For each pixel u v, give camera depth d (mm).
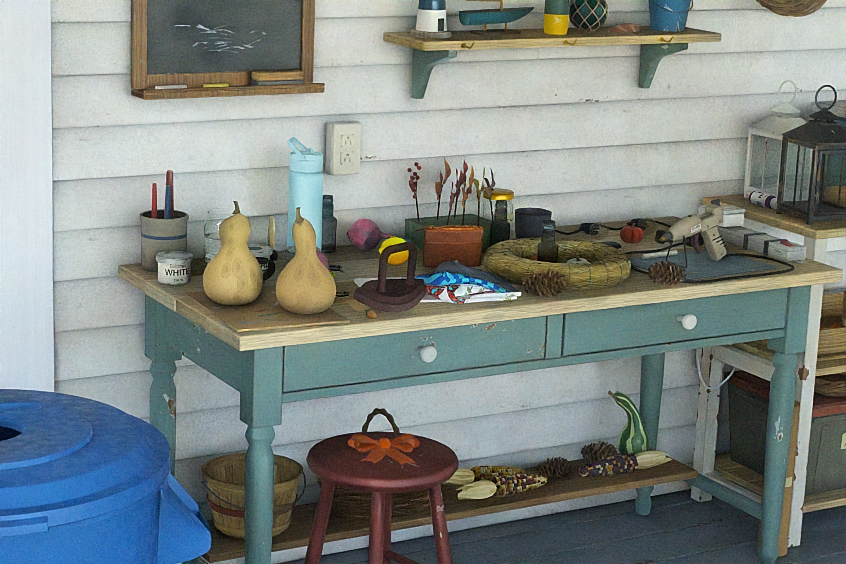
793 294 4218
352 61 4206
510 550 4546
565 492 4399
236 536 4035
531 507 4756
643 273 4102
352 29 4200
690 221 4154
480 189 4459
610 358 4002
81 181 3959
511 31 4271
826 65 4927
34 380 3977
